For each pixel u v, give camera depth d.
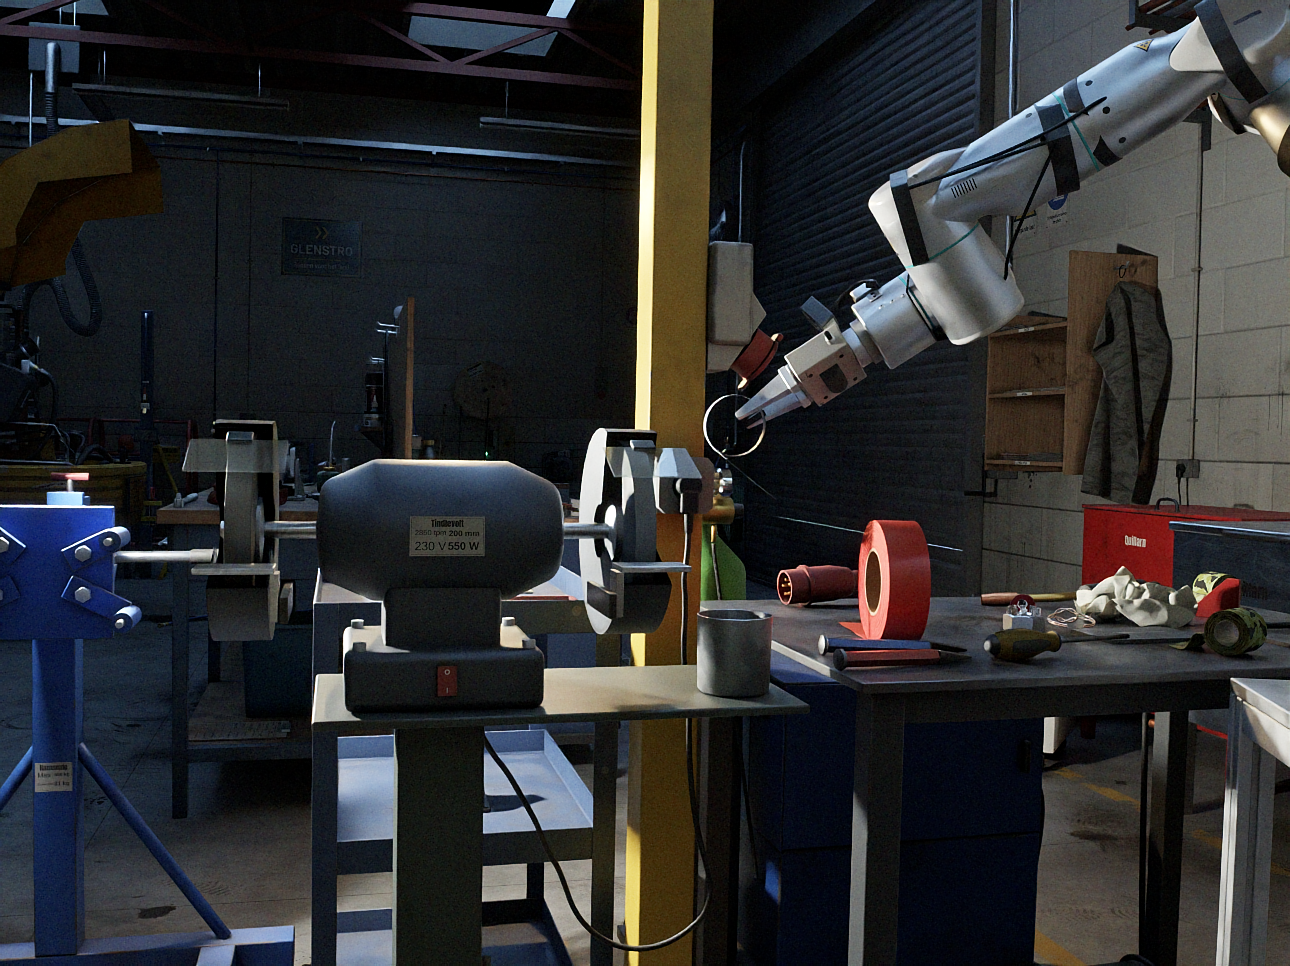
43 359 10.847
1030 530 5.870
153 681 5.208
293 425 11.420
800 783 2.088
